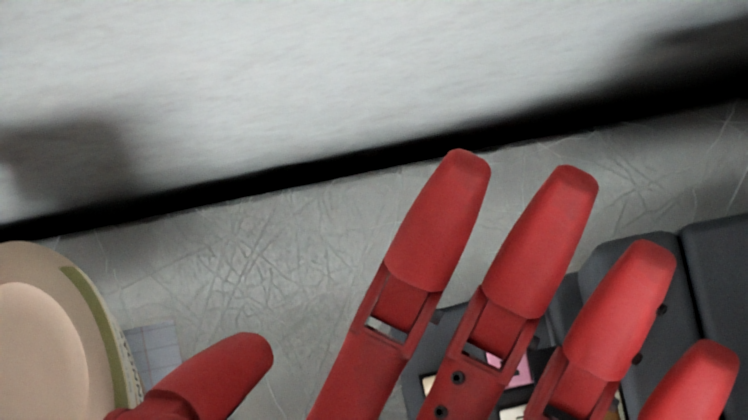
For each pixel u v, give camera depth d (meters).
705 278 0.825
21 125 0.798
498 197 0.966
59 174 0.893
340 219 0.964
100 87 0.768
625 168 0.969
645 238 0.828
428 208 0.440
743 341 0.821
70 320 0.777
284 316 0.957
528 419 0.453
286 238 0.963
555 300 0.899
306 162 0.976
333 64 0.806
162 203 1.000
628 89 0.966
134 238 0.962
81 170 0.895
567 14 0.806
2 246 0.801
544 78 0.907
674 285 0.824
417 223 0.443
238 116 0.857
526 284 0.444
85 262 0.961
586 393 0.452
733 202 0.967
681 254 0.829
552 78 0.910
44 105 0.776
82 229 1.021
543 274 0.443
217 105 0.832
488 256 0.962
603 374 0.448
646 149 0.970
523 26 0.810
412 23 0.771
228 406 0.427
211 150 0.909
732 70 0.973
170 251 0.962
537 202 0.437
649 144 0.971
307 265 0.961
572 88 0.939
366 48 0.792
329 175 1.017
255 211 0.965
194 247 0.962
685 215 0.966
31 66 0.722
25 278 0.781
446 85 0.881
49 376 0.775
